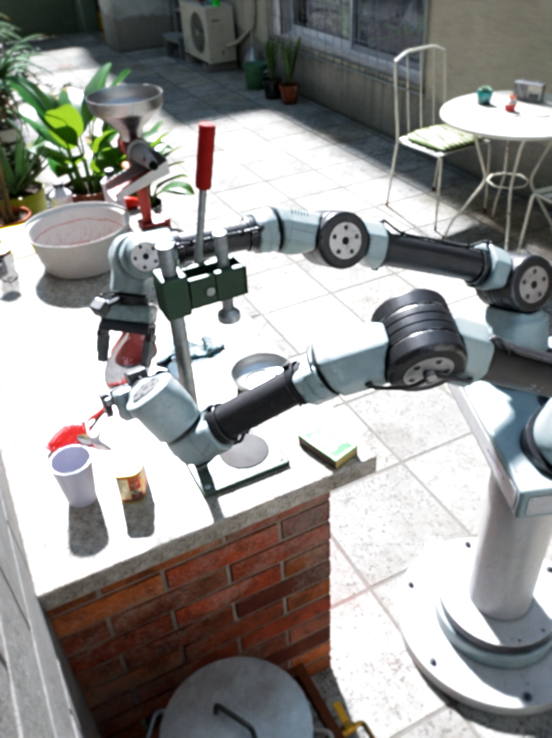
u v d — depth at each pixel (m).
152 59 8.121
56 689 0.975
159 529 1.252
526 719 1.719
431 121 4.882
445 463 2.460
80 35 9.614
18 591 0.928
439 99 4.732
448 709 1.750
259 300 3.458
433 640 1.853
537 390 1.017
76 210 2.200
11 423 1.519
